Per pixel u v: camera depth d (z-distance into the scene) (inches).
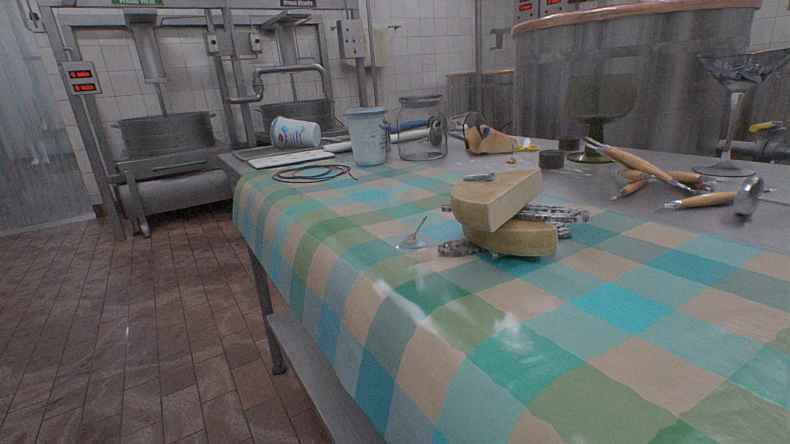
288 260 22.08
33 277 95.82
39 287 90.33
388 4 175.90
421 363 11.86
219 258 98.04
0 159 206.69
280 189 28.82
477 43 130.02
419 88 194.55
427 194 25.54
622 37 44.64
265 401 52.44
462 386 10.53
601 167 28.70
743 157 93.57
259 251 27.65
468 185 16.73
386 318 13.75
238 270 90.76
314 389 40.16
